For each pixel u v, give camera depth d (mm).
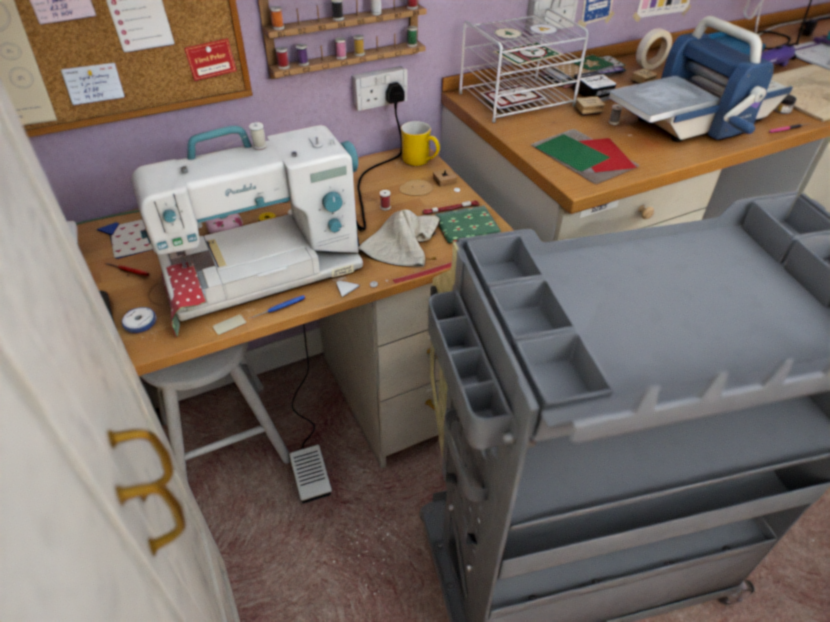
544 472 1029
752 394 687
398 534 1702
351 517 1737
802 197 1095
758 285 998
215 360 1566
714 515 1097
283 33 1395
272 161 1159
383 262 1382
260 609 1554
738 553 1295
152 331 1218
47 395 470
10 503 354
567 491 1004
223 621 1181
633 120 1618
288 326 1261
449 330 962
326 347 2075
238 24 1380
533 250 1041
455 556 1532
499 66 1498
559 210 1410
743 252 1061
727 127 1515
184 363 1559
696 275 1015
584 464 1041
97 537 510
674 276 1012
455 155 1792
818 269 962
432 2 1568
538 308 948
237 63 1437
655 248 1067
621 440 1077
